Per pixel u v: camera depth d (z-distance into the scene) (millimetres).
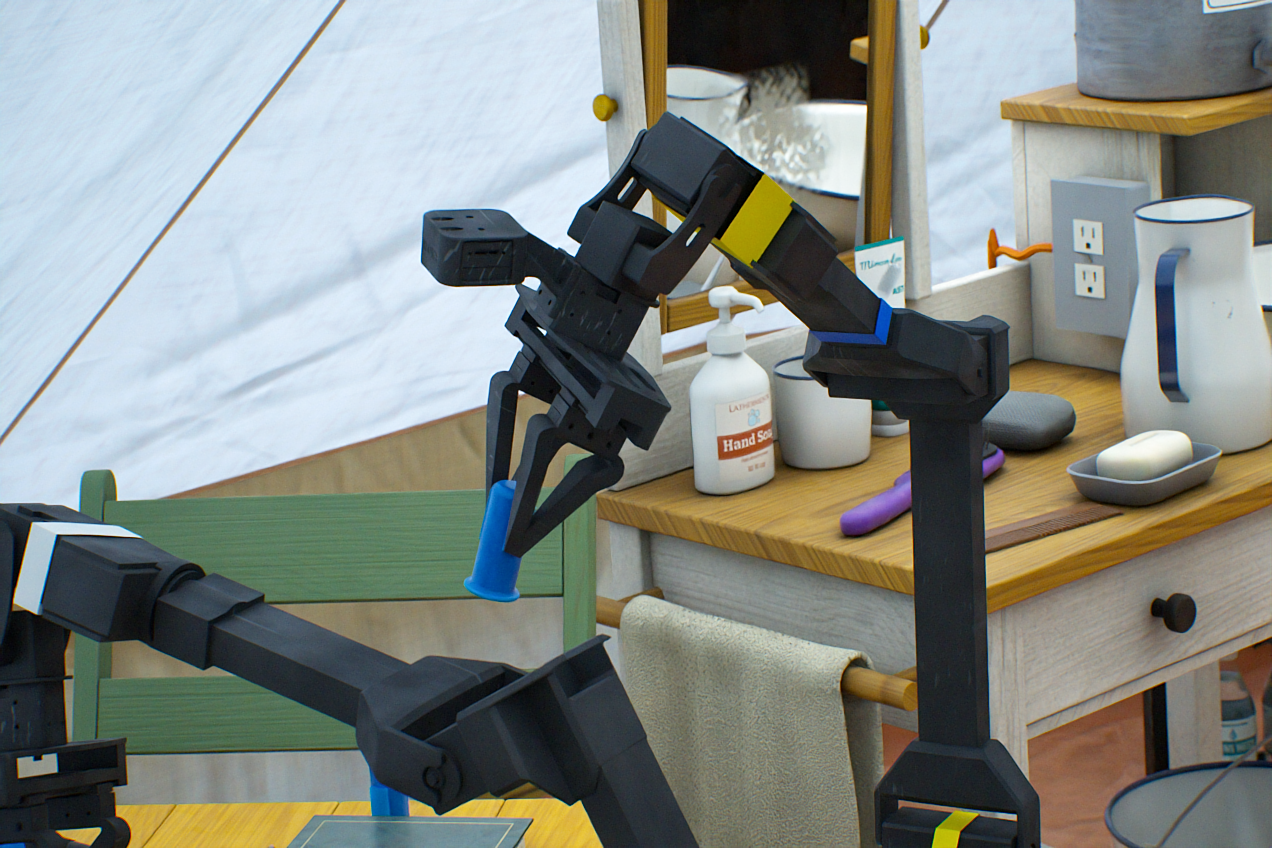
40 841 1668
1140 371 2792
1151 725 3742
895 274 2874
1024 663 2554
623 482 2816
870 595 2619
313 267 3272
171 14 2498
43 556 1676
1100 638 2613
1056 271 3054
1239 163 3197
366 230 3257
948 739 2057
